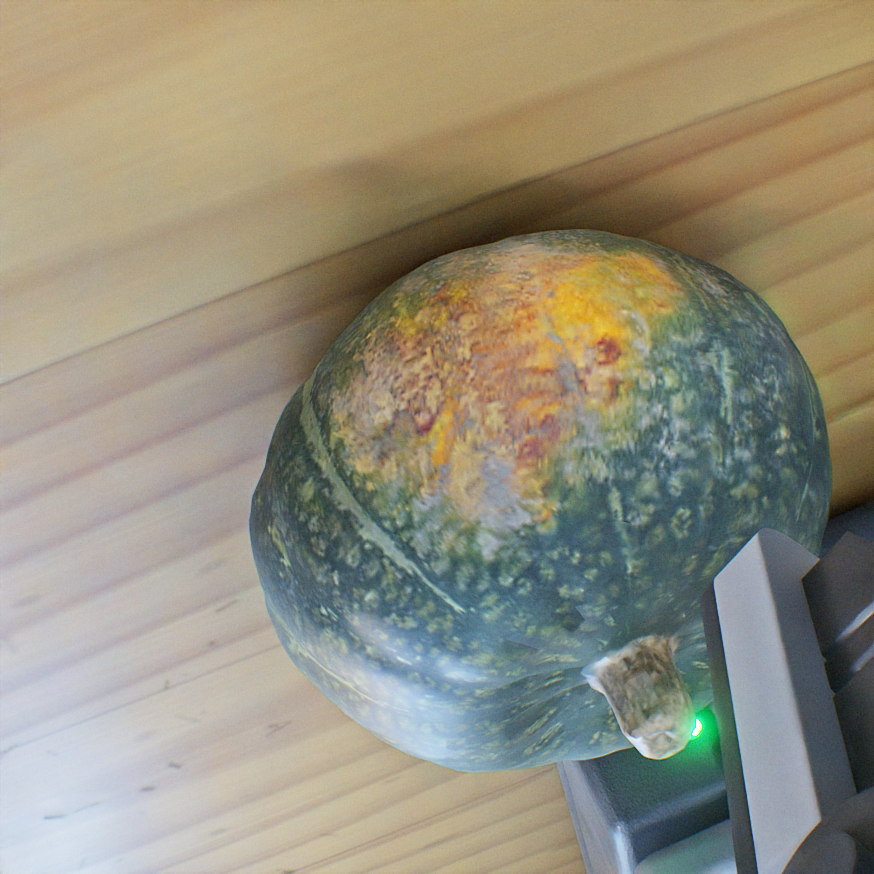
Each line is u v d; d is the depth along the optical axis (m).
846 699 0.091
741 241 0.201
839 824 0.074
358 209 0.176
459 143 0.174
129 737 0.230
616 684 0.169
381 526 0.158
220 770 0.244
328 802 0.262
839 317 0.219
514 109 0.173
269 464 0.173
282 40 0.157
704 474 0.157
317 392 0.168
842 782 0.083
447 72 0.167
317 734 0.246
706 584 0.163
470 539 0.154
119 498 0.194
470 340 0.157
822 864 0.070
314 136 0.166
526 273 0.163
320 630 0.168
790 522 0.166
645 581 0.158
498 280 0.162
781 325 0.172
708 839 0.213
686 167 0.188
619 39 0.171
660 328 0.158
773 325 0.170
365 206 0.176
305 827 0.265
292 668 0.232
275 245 0.175
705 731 0.225
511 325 0.157
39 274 0.166
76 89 0.152
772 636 0.096
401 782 0.266
